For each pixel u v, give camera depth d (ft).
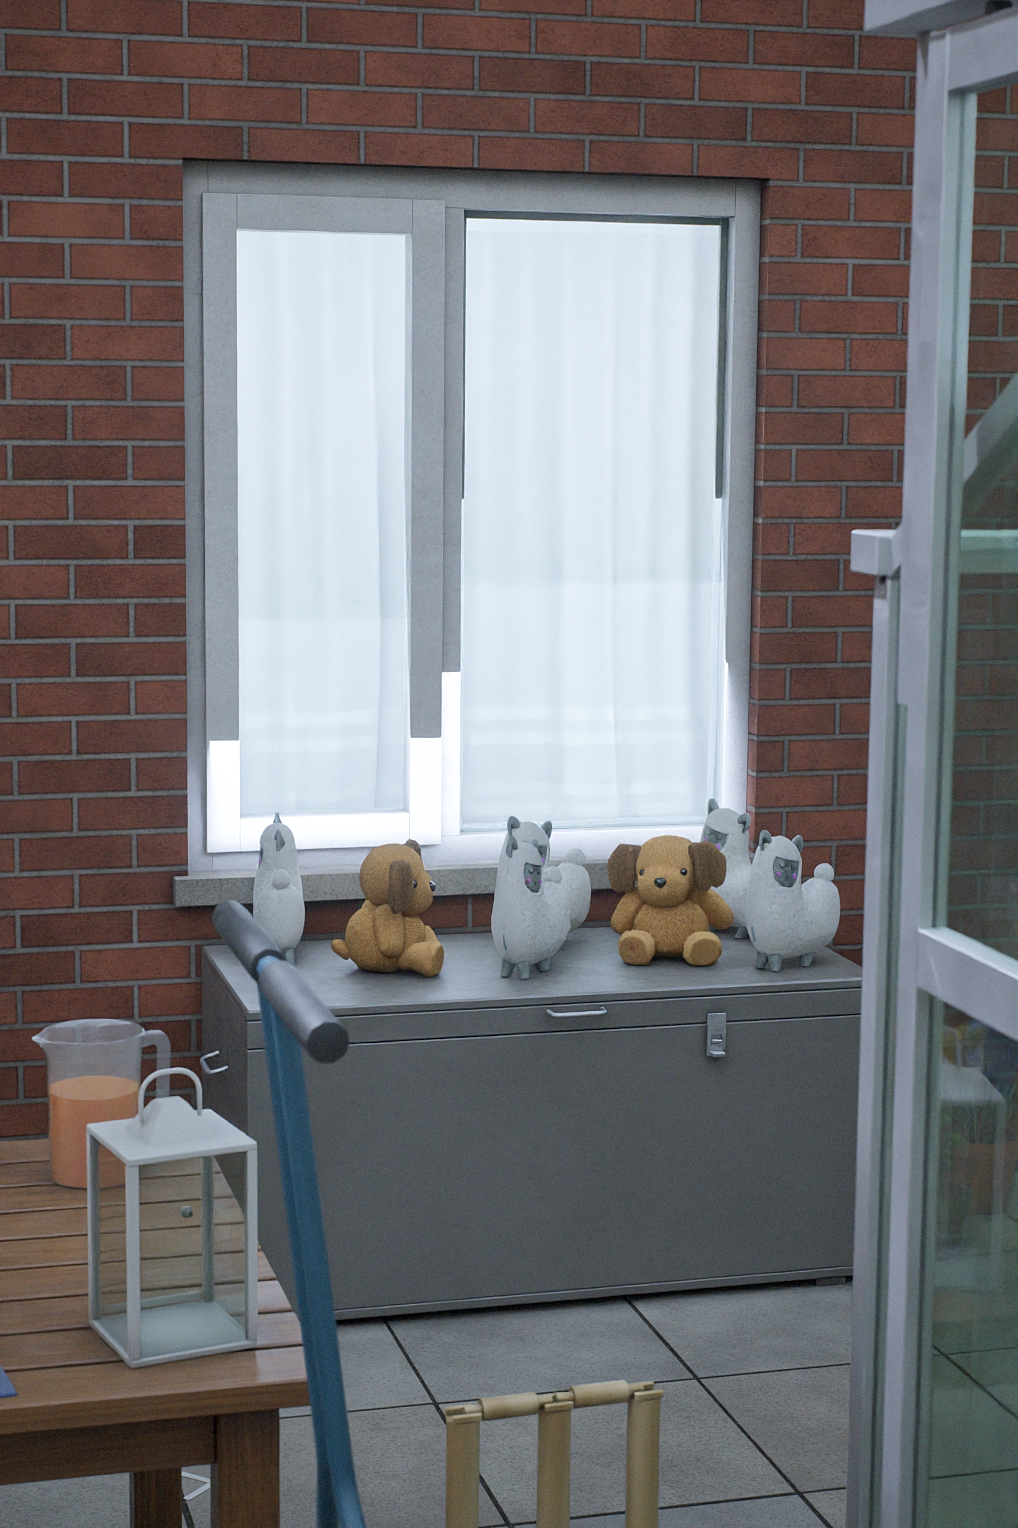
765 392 16.778
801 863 15.612
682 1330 14.943
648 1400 8.209
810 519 16.988
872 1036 6.145
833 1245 15.670
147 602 15.897
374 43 15.781
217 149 15.620
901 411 17.051
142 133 15.488
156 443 15.773
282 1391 7.832
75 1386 7.769
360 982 15.212
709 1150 15.358
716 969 15.659
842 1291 15.628
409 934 15.372
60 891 16.008
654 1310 15.268
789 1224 15.570
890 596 5.986
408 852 15.421
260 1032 14.513
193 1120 8.043
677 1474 12.932
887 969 6.215
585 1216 15.204
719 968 15.688
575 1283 15.249
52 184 15.390
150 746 16.030
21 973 16.016
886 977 6.123
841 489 17.016
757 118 16.500
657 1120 15.240
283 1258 14.740
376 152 15.879
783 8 16.442
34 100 15.294
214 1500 8.062
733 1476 12.915
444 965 15.693
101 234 15.508
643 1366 14.379
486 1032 14.874
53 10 15.249
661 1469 12.991
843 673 17.207
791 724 17.159
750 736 17.226
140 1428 7.934
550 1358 14.485
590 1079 15.089
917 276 5.711
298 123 15.727
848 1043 15.503
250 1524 8.005
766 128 16.525
